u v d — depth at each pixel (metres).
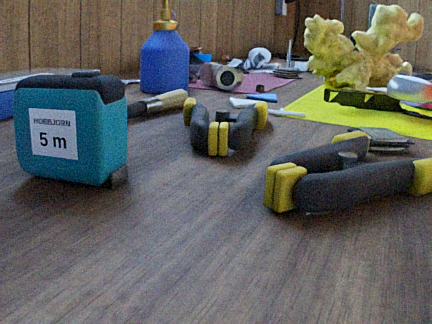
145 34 0.977
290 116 0.477
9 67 0.616
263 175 0.281
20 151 0.243
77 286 0.150
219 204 0.232
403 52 2.164
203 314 0.139
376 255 0.180
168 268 0.167
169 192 0.246
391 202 0.241
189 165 0.295
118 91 0.236
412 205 0.237
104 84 0.223
